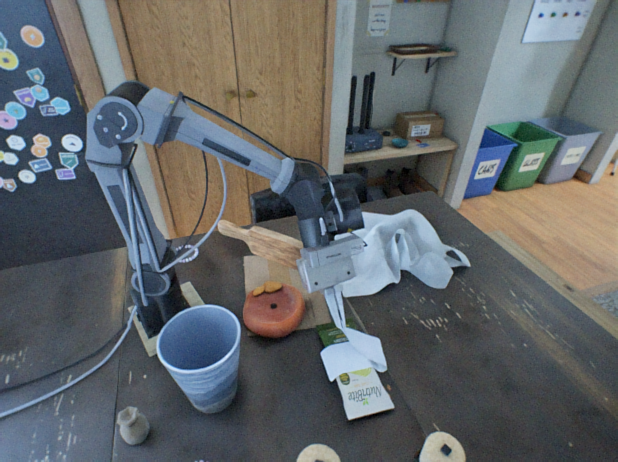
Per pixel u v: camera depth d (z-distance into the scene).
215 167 1.978
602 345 0.683
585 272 2.174
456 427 0.561
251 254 0.898
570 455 0.529
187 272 0.845
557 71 2.898
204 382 0.495
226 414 0.577
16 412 0.579
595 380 0.625
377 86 2.517
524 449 0.535
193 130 0.486
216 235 0.961
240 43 1.666
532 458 0.525
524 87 2.893
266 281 0.815
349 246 0.555
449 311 0.749
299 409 0.583
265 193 1.054
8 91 1.513
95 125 0.452
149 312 0.660
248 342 0.687
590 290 2.047
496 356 0.663
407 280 0.823
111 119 0.449
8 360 0.655
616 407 0.586
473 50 2.223
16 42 1.430
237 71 1.731
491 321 0.728
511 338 0.695
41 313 0.744
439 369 0.641
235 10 1.586
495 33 2.048
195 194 2.036
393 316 0.739
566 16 2.598
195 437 0.548
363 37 2.298
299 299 0.716
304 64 1.803
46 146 1.674
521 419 0.571
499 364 0.650
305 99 1.908
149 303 0.651
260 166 0.525
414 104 2.686
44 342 0.687
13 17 1.385
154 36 1.552
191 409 0.583
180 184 1.975
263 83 1.799
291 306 0.719
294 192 0.549
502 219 2.630
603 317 1.107
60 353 0.667
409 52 2.261
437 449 0.240
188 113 0.492
